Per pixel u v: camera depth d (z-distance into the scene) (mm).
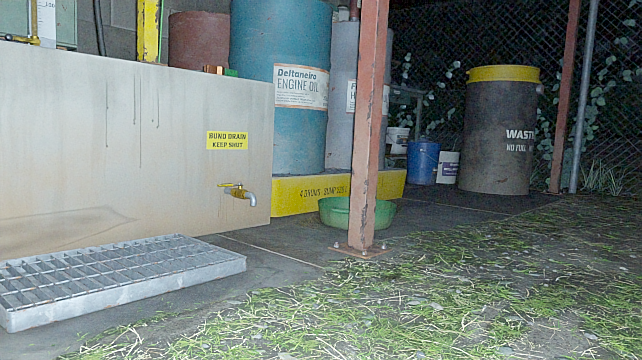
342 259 1471
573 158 3771
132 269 1211
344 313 1045
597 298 1233
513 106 3378
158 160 1519
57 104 1263
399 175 2918
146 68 1450
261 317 998
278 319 994
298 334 925
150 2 1461
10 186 1199
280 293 1136
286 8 2141
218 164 1710
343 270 1352
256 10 2158
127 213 1456
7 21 1399
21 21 1427
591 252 1758
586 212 2779
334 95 2670
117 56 2727
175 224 1597
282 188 2108
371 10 1478
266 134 1880
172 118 1541
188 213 1633
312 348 864
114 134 1395
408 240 1782
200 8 3124
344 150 2692
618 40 3576
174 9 2981
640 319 1097
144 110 1461
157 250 1393
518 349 907
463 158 3680
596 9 3614
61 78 1264
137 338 862
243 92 1762
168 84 1515
